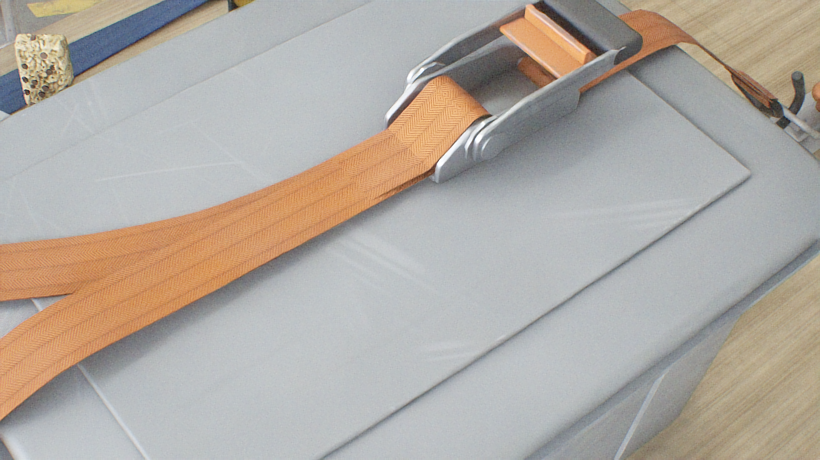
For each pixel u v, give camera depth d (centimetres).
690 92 70.2
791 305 89.6
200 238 59.7
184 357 56.3
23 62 92.4
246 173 63.8
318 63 69.4
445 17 72.5
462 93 64.2
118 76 68.6
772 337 87.7
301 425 54.3
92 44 103.7
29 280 58.3
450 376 56.9
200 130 65.6
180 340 56.9
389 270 60.2
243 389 55.4
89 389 55.3
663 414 77.8
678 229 63.4
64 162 63.6
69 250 59.6
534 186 64.2
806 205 65.0
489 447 54.6
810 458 81.1
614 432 71.9
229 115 66.4
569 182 64.6
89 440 53.5
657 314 59.8
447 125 63.5
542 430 55.5
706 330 61.1
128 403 54.5
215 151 64.7
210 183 63.2
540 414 55.8
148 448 53.1
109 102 67.2
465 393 56.3
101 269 59.0
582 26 66.7
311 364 56.4
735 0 112.6
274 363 56.4
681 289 60.9
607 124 67.5
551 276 60.5
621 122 67.7
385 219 62.3
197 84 67.9
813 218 64.4
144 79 68.5
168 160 64.1
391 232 61.7
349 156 63.9
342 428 54.3
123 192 62.5
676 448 81.3
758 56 107.6
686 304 60.3
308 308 58.5
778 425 82.8
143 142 64.8
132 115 66.7
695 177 65.3
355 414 54.8
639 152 66.3
